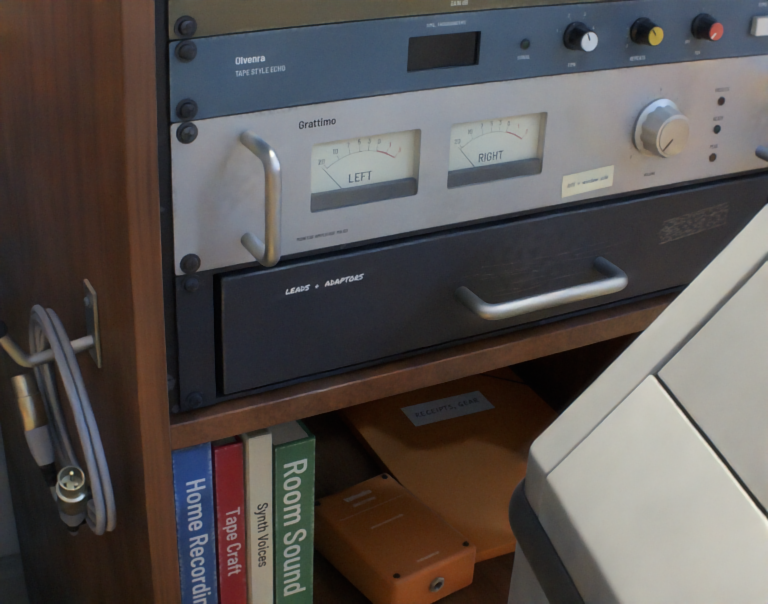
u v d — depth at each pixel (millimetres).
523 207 748
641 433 576
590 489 580
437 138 693
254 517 802
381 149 686
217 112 617
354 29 635
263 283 676
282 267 678
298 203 666
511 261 760
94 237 680
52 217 779
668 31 743
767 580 471
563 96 725
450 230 732
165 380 660
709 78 779
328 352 720
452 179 714
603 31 718
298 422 829
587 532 565
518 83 704
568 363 1200
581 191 765
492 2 670
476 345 779
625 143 767
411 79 666
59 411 789
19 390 773
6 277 1004
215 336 706
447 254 732
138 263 620
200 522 774
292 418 721
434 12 654
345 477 1104
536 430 1165
